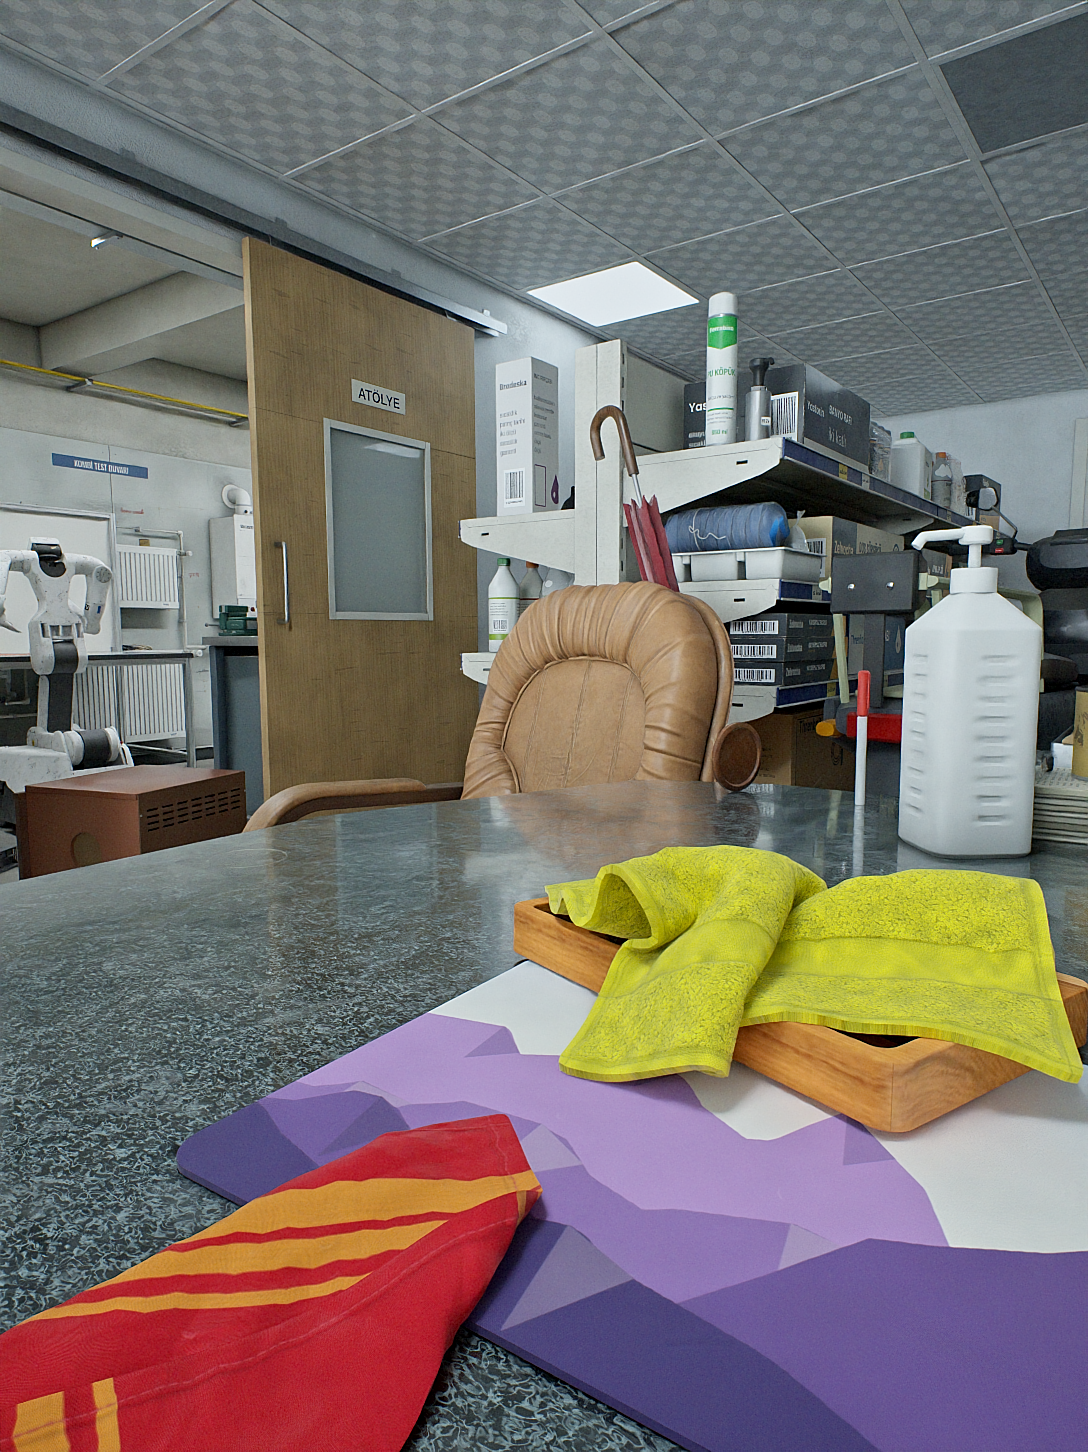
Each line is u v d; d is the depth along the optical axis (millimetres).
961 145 2757
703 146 2754
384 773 3420
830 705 1871
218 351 6004
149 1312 238
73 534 5490
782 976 394
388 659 3403
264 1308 245
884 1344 233
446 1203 286
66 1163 319
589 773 1537
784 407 2037
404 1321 233
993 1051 336
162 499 6233
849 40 2273
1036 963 383
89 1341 227
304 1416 210
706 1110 345
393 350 3336
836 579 1719
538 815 916
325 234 3131
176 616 6364
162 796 2753
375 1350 227
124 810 2690
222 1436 205
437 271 3573
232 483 6661
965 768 727
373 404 3270
